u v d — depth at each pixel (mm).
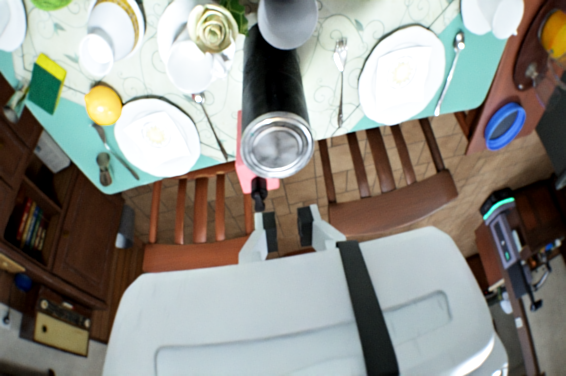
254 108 300
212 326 103
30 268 891
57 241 1131
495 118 666
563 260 2474
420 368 82
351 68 480
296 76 340
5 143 807
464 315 95
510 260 2427
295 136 311
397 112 556
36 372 987
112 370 78
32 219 1064
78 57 364
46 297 1045
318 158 1891
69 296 1211
